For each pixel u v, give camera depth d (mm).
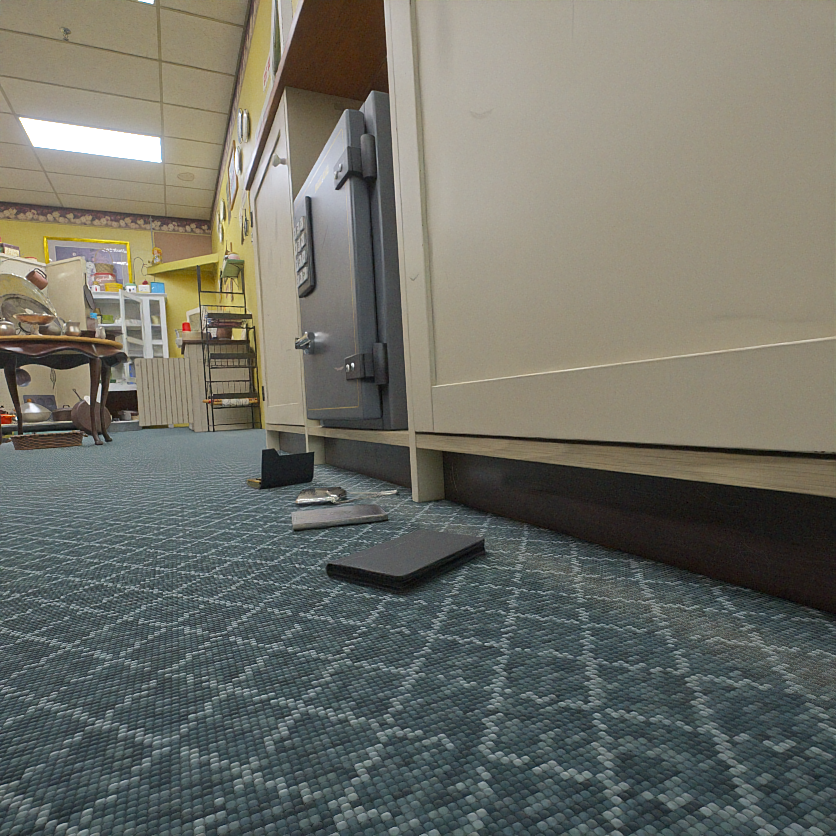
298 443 1495
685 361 312
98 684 256
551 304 427
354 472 1040
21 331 2887
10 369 3172
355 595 357
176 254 7424
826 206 247
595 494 442
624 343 362
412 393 669
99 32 3834
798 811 156
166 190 6552
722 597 318
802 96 253
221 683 250
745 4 274
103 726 220
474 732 202
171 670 266
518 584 361
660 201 328
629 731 198
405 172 645
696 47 300
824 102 245
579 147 388
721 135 290
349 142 777
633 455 356
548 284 429
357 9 979
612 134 359
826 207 247
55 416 5169
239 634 305
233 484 963
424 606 331
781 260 266
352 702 228
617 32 350
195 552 495
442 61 560
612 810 161
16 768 196
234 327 4383
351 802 170
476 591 352
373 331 794
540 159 428
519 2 439
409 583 360
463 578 379
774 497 309
